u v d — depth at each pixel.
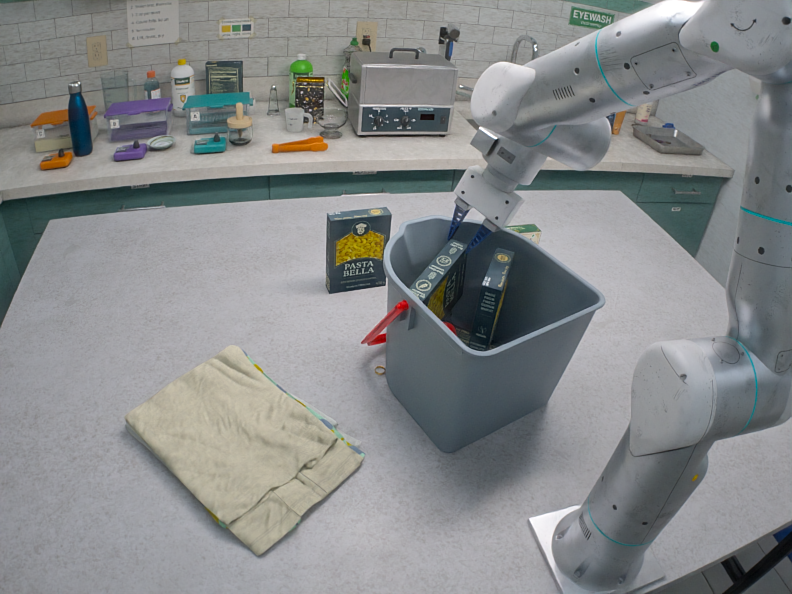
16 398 0.897
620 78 0.563
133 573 0.677
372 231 1.203
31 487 0.753
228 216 1.504
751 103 1.916
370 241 1.216
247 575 0.710
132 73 1.864
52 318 1.092
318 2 1.902
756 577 1.225
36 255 1.276
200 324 1.136
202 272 1.284
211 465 0.830
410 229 1.029
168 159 1.586
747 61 0.410
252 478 0.819
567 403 1.048
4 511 0.705
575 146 0.772
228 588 0.688
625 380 1.112
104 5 1.672
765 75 0.425
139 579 0.671
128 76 1.866
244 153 1.649
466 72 2.220
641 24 0.516
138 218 1.461
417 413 0.964
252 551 0.744
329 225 1.167
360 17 1.978
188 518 0.772
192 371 0.961
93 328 1.085
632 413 0.594
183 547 0.729
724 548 0.776
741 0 0.397
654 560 0.756
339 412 0.985
